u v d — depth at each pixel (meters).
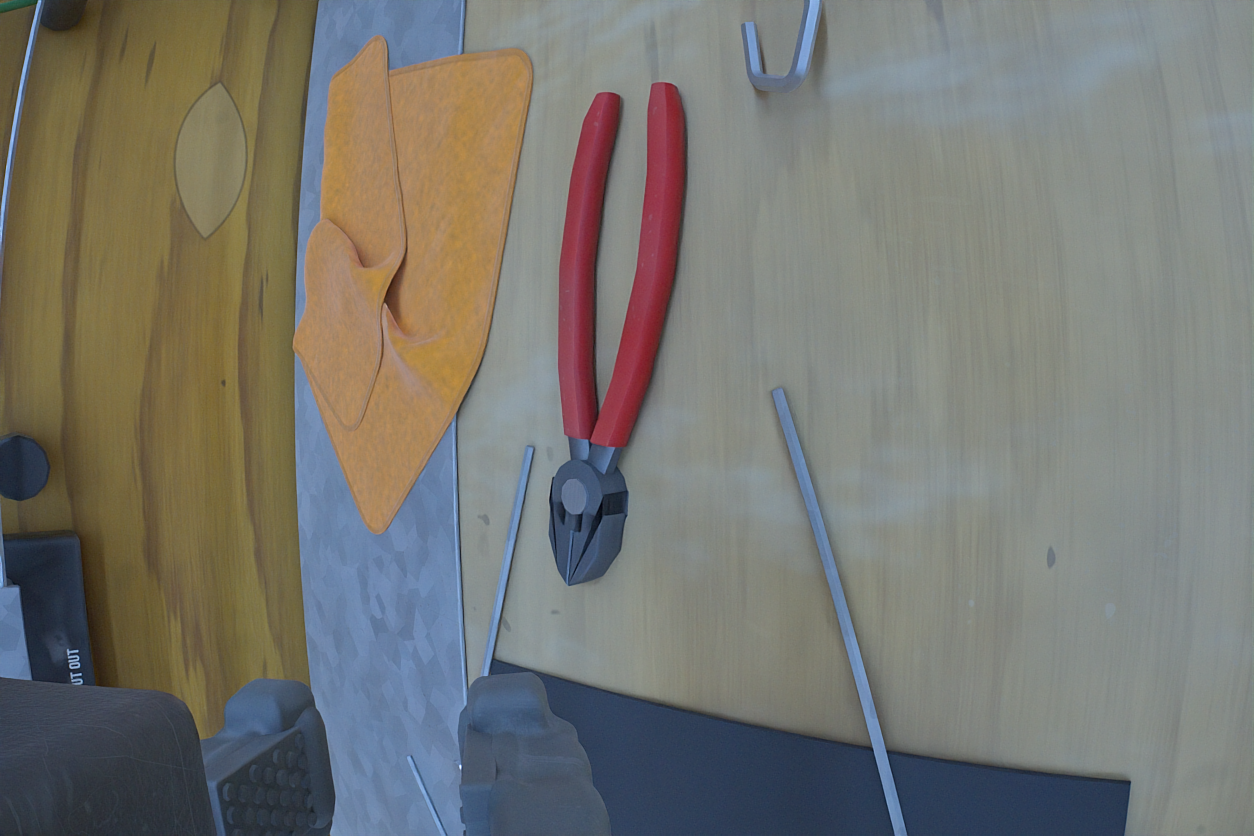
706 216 0.231
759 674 0.215
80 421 0.349
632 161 0.253
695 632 0.232
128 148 0.370
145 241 0.380
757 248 0.218
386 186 0.360
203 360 0.409
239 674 0.412
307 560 0.431
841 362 0.200
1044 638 0.159
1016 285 0.167
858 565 0.195
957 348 0.177
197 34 0.399
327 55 0.431
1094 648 0.150
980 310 0.173
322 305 0.404
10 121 0.313
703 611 0.230
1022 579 0.164
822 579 0.202
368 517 0.370
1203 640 0.133
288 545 0.447
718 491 0.227
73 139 0.343
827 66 0.201
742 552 0.220
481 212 0.310
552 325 0.279
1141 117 0.144
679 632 0.236
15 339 0.321
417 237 0.340
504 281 0.300
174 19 0.386
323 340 0.407
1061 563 0.158
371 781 0.383
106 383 0.362
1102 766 0.146
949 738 0.174
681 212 0.238
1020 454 0.166
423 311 0.334
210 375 0.412
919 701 0.180
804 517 0.206
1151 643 0.141
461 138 0.319
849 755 0.190
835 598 0.194
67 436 0.343
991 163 0.170
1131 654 0.144
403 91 0.356
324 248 0.382
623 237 0.255
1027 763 0.159
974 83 0.172
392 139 0.359
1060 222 0.159
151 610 0.373
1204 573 0.134
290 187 0.455
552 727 0.126
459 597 0.317
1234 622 0.129
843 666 0.196
